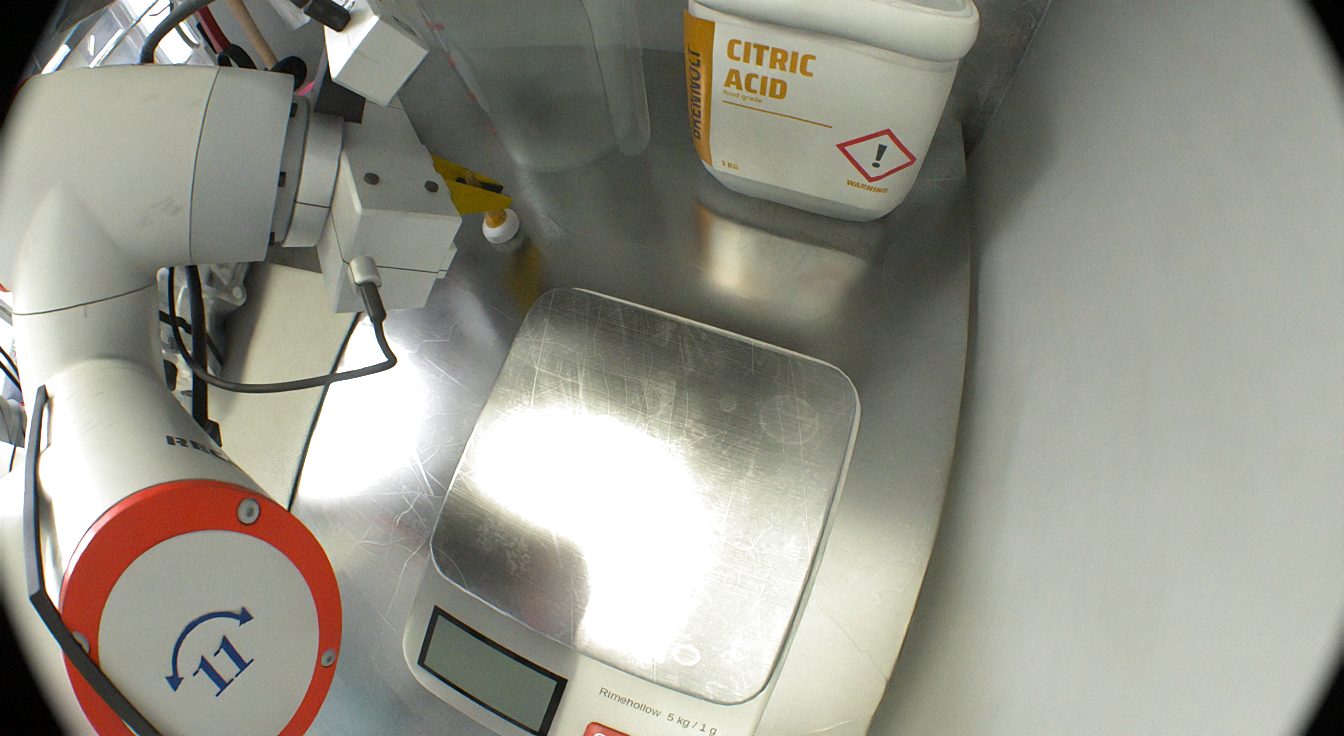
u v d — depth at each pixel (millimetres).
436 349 220
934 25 107
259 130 81
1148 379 78
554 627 137
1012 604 110
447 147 285
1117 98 91
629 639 135
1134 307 88
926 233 228
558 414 166
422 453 199
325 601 69
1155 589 52
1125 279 94
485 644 143
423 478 194
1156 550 57
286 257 265
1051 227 148
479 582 143
